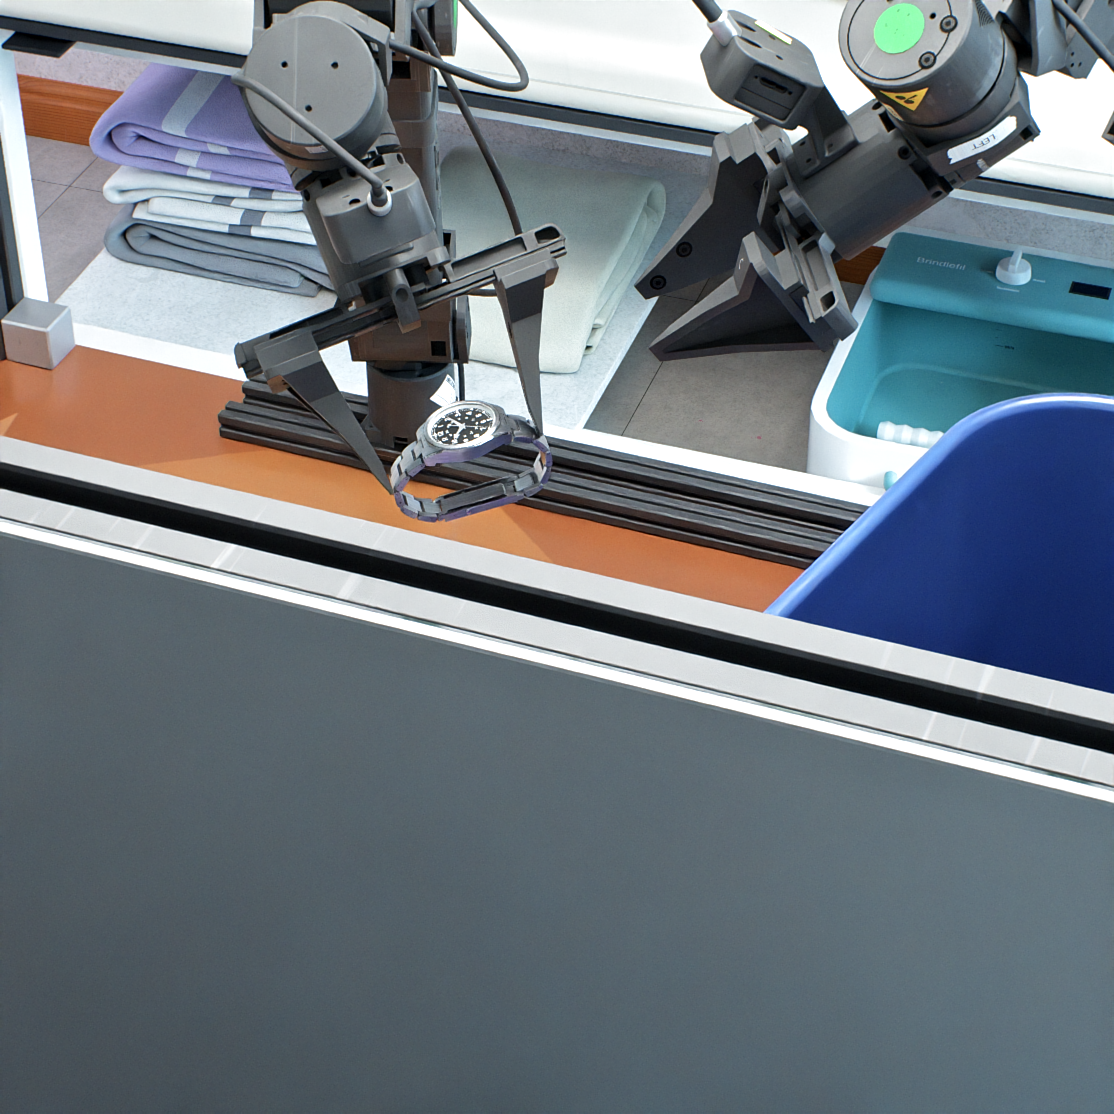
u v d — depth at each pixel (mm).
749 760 726
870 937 751
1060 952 727
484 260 1279
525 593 762
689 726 727
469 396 2911
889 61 1116
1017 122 1158
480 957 818
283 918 842
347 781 792
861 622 1170
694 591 1712
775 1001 781
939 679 728
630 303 3063
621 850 766
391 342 1715
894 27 1119
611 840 765
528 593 761
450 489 1801
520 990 821
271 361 1247
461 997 834
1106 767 700
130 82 3628
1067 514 1258
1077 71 1173
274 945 852
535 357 1266
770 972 775
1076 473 1244
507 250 1279
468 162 3140
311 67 1193
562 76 2510
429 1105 874
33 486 809
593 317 2964
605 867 773
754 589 1714
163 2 2613
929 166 1187
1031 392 3125
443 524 1770
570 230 3049
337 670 764
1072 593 1284
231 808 819
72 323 1973
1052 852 706
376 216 1176
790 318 1208
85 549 775
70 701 816
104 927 880
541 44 2503
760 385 3221
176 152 3016
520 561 771
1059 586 1283
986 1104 775
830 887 744
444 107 2666
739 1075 808
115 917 874
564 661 735
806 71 1158
